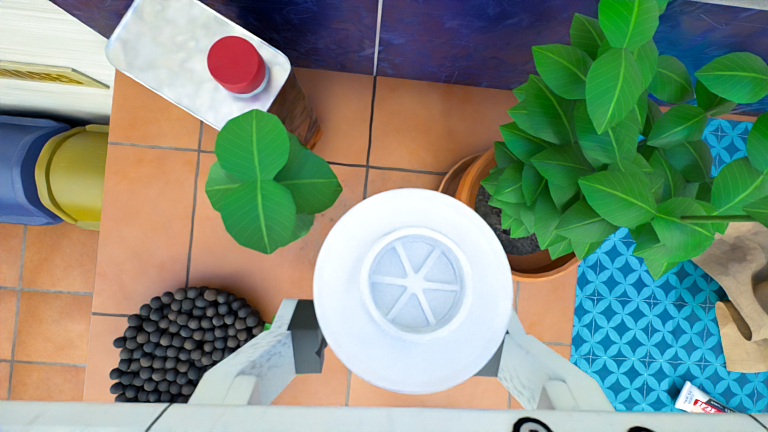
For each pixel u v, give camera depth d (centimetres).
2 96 74.4
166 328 39.0
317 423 6.9
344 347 8.0
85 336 122.4
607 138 17.0
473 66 37.7
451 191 42.7
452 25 30.0
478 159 31.8
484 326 8.3
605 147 17.0
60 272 122.0
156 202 41.2
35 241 121.6
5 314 120.9
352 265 8.5
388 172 42.9
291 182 11.3
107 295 40.8
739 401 45.2
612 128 17.0
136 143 41.1
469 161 41.2
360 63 39.5
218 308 38.4
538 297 43.9
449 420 7.0
